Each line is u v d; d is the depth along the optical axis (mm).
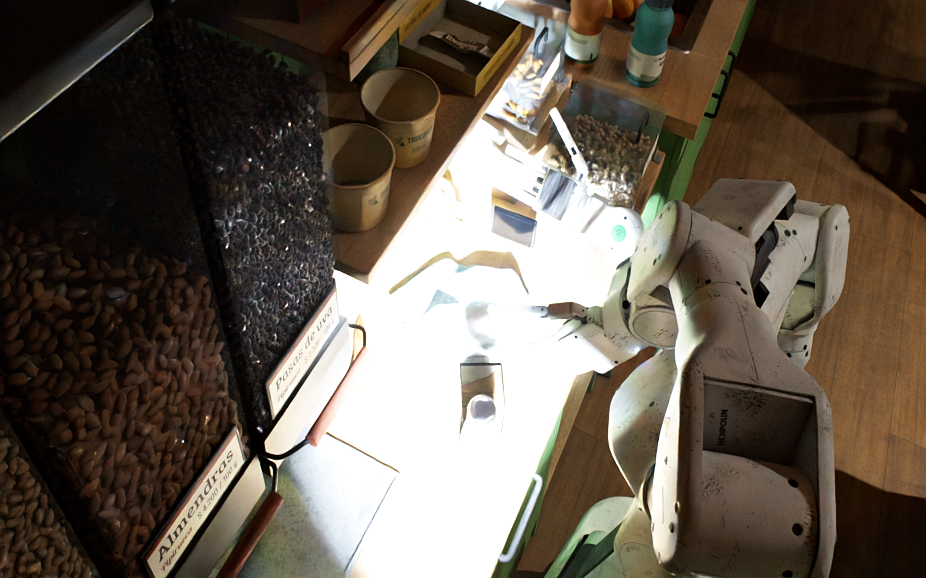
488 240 1666
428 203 1673
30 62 507
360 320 1505
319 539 1256
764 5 3912
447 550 1258
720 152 3226
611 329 953
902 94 3530
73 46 521
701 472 611
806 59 3653
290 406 1020
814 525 603
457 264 1605
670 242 808
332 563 1234
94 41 534
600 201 1438
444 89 1307
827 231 1125
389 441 1369
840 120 3394
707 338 686
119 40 554
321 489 1307
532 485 1733
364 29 865
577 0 1855
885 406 2524
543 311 1001
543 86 1712
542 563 2157
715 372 645
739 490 610
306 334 993
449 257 1631
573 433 2405
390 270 1602
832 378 2579
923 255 2936
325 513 1283
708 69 1985
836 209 1139
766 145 3268
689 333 719
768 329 703
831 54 3688
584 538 1966
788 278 1061
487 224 1694
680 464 618
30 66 505
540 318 1013
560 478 2312
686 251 810
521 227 1631
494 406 1217
